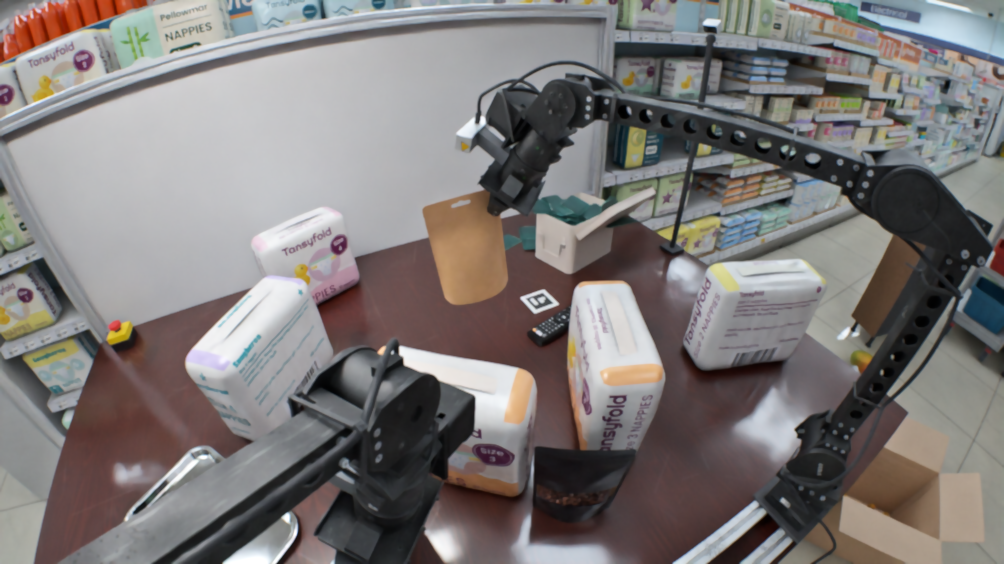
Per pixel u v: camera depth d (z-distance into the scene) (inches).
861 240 113.30
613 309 26.67
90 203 33.83
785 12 65.77
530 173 22.44
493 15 41.20
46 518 22.45
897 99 106.63
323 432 8.83
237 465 7.46
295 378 31.38
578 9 44.80
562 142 20.90
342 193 47.27
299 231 39.15
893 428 26.82
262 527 7.30
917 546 31.94
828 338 78.90
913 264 60.76
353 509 14.08
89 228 34.98
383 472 11.33
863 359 67.71
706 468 26.93
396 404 9.80
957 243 10.15
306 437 8.59
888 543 33.27
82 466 26.99
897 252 64.32
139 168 34.92
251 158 40.27
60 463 26.89
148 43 33.29
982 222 59.65
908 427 43.16
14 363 44.34
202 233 41.92
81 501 24.32
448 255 26.73
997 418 53.94
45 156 28.96
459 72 45.01
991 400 57.68
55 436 47.67
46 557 19.89
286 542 23.21
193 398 33.92
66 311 45.85
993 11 170.78
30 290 39.23
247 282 47.71
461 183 53.53
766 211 99.63
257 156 40.46
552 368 35.85
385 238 53.19
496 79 47.34
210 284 45.51
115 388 34.69
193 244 42.03
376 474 11.20
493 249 27.54
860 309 75.54
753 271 29.58
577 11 44.91
